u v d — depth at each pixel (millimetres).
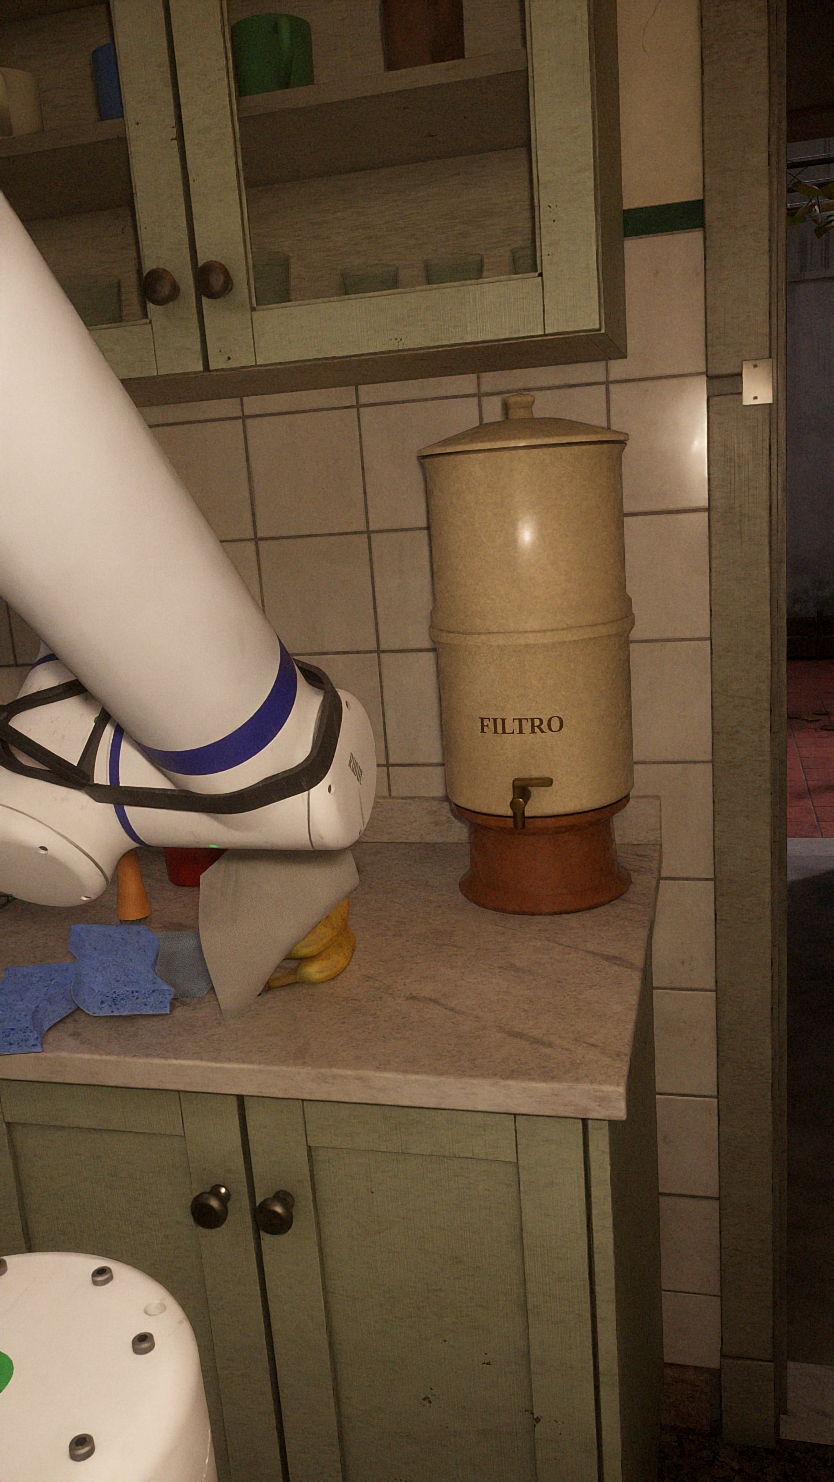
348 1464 1076
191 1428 396
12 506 446
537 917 1221
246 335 1117
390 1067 929
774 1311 1564
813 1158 2245
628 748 1230
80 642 521
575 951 1127
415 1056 943
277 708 617
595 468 1132
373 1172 991
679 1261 1582
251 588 1499
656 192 1276
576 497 1125
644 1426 1245
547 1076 896
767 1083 1469
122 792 667
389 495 1424
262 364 1121
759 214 1233
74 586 487
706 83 1216
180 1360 408
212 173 1088
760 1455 1584
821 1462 1566
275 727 622
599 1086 878
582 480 1125
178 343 1136
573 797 1187
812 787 4758
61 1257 465
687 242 1273
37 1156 1079
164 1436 380
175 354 1139
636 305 1302
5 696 1630
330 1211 1012
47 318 418
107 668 538
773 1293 1540
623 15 1242
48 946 1244
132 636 521
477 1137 948
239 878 1009
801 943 3241
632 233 1285
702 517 1339
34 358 415
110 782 694
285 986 1097
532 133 1015
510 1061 924
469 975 1090
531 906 1225
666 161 1266
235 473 1466
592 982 1056
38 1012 1025
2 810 682
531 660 1152
